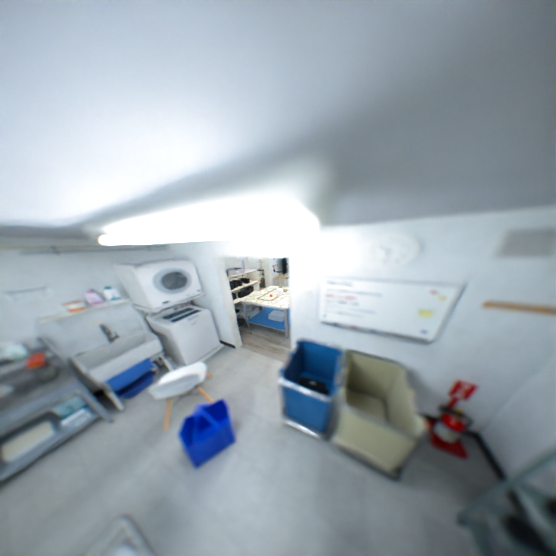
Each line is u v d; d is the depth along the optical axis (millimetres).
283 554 837
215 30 91
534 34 98
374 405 1427
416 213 727
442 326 1070
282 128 169
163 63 106
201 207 402
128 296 1903
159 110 142
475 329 1007
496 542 751
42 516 985
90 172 248
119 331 1873
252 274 3515
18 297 1275
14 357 1234
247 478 1116
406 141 198
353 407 1430
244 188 308
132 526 823
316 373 1802
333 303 1388
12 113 140
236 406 1622
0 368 1249
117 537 904
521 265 812
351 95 134
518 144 213
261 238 1472
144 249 1946
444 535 875
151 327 2112
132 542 876
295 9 84
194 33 92
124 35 92
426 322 1110
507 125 176
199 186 320
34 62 103
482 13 88
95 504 1025
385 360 1391
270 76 117
